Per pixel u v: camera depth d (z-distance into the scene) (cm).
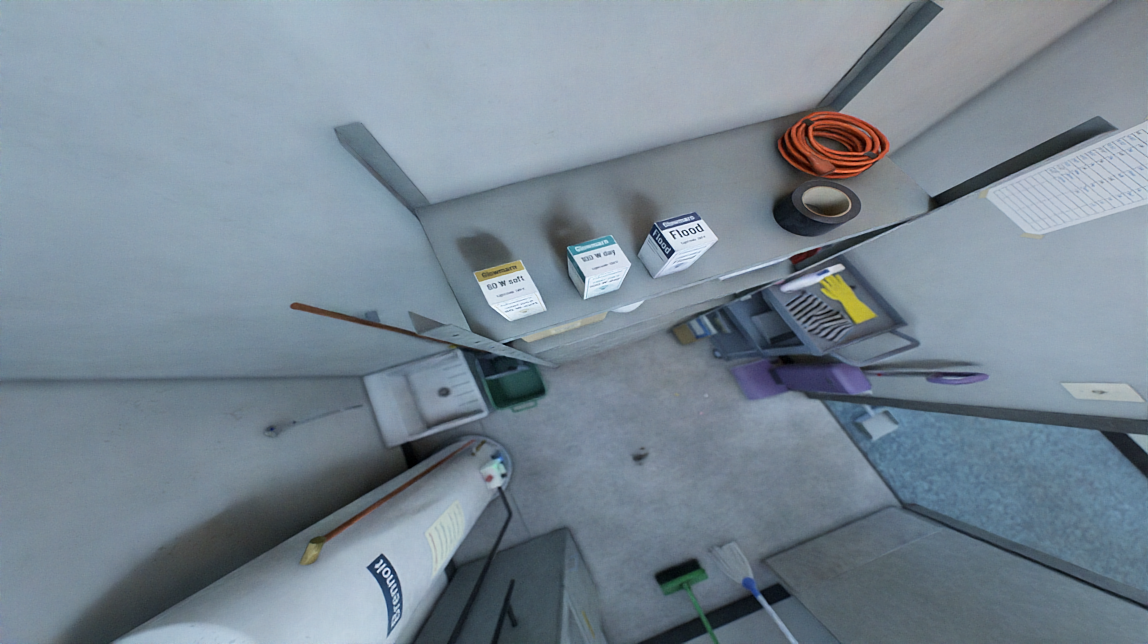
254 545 92.4
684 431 191.7
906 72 60.8
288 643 51.7
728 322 195.9
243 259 53.4
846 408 196.9
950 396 121.5
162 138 32.0
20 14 21.9
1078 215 74.5
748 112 57.5
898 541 153.5
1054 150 41.9
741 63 46.0
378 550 77.2
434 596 145.4
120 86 27.2
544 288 49.2
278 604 56.2
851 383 138.1
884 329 120.8
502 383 196.4
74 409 73.8
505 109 41.2
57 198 34.5
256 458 105.0
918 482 183.8
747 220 53.5
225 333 77.4
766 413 195.5
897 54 50.7
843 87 58.7
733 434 191.3
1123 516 179.0
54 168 31.6
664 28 37.3
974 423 194.6
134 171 34.3
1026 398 100.7
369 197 48.7
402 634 121.2
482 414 171.6
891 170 57.3
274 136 35.3
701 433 191.4
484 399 177.3
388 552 78.4
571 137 49.7
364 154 40.8
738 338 192.6
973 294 99.7
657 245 42.5
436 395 194.6
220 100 30.4
